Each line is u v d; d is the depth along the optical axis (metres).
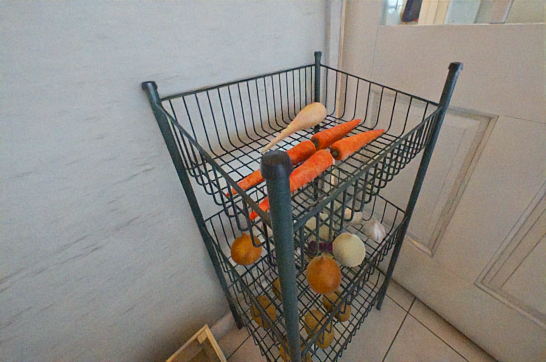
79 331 0.407
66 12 0.266
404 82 0.546
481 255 0.559
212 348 0.580
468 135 0.492
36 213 0.309
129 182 0.378
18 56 0.252
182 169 0.396
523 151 0.426
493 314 0.592
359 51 0.606
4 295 0.316
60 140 0.301
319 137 0.392
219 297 0.656
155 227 0.440
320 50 0.591
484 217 0.521
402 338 0.693
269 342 0.698
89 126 0.317
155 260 0.465
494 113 0.438
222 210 0.504
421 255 0.701
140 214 0.410
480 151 0.484
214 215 0.492
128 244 0.414
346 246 0.479
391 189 0.698
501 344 0.606
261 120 0.492
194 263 0.543
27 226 0.308
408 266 0.760
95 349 0.441
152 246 0.449
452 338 0.688
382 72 0.579
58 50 0.272
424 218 0.646
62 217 0.331
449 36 0.447
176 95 0.353
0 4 0.233
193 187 0.468
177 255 0.500
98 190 0.351
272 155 0.130
